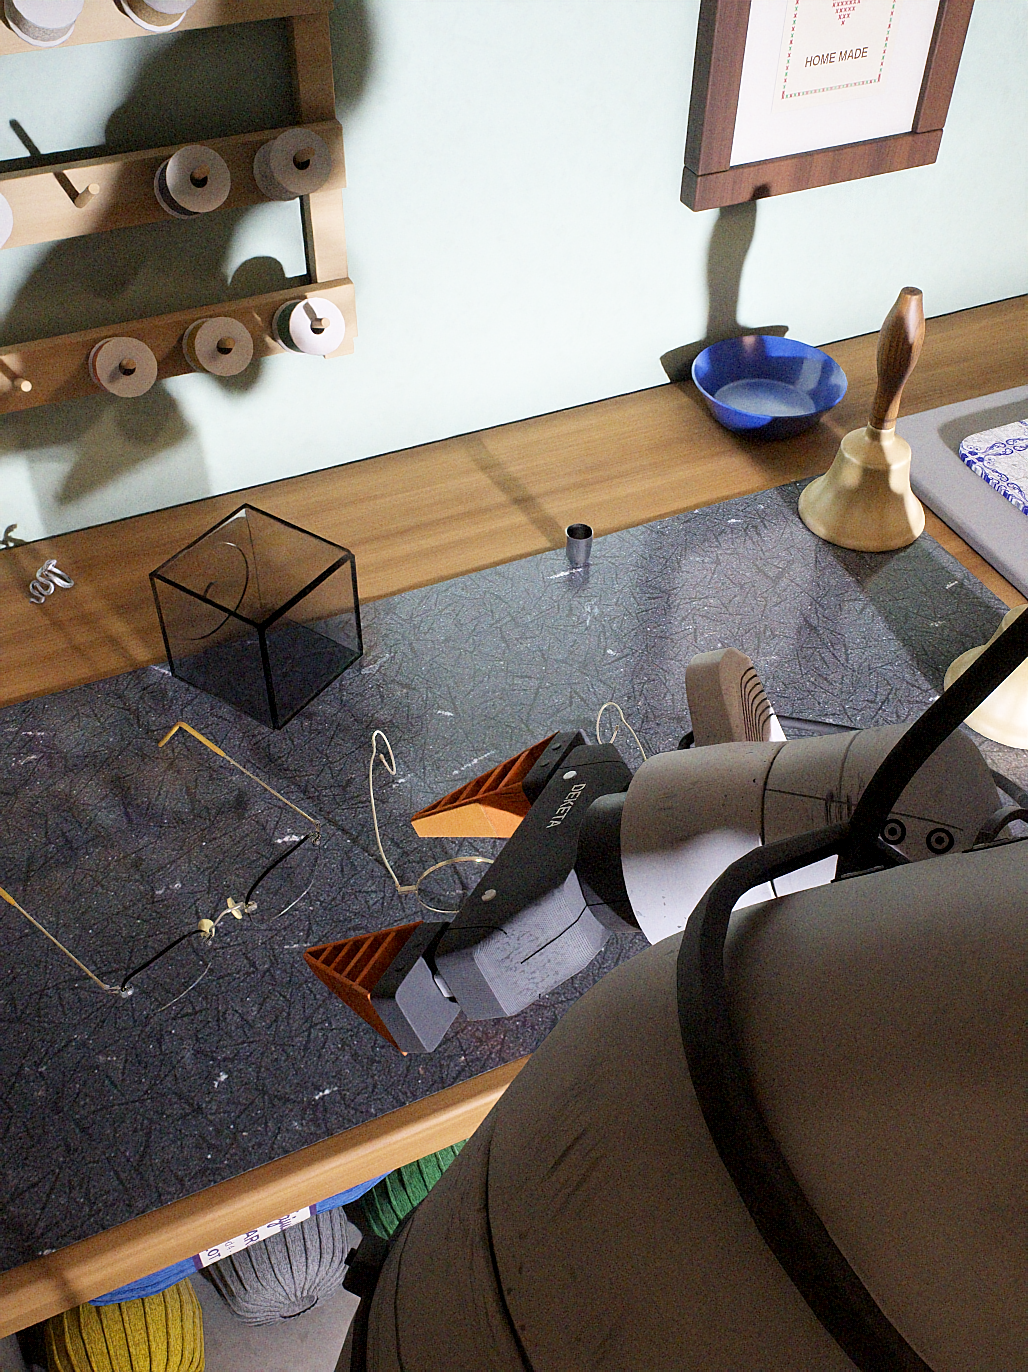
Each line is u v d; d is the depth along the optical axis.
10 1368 0.793
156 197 0.724
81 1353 0.797
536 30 0.782
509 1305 0.151
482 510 0.886
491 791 0.569
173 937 0.641
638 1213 0.140
